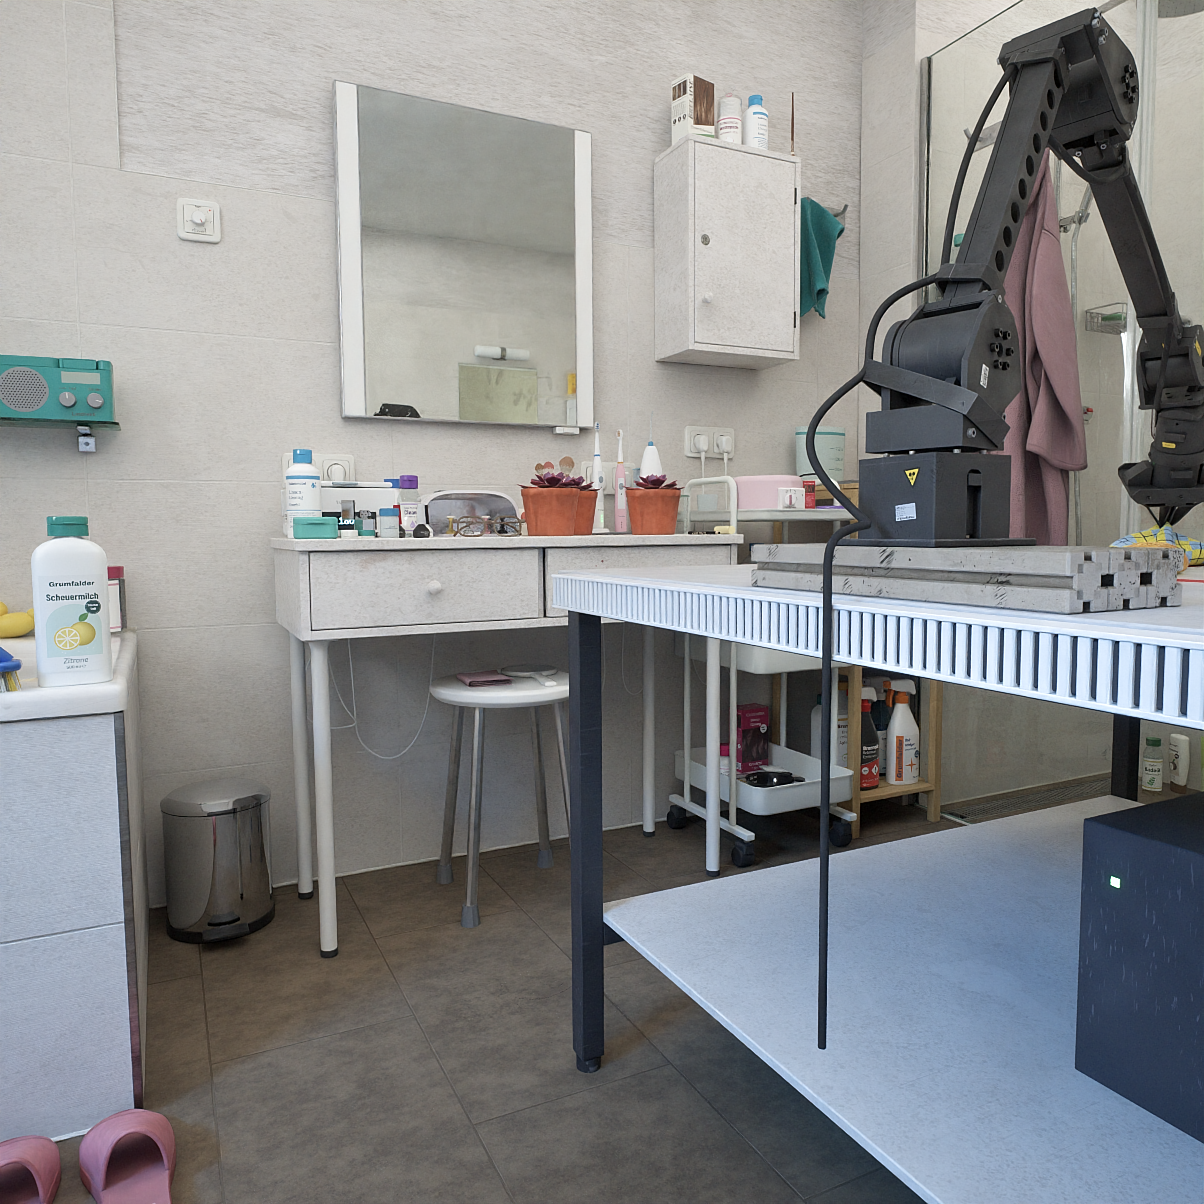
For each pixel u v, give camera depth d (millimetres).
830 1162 1091
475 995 1492
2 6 1639
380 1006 1459
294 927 1754
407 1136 1144
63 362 1626
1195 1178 743
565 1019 1417
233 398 1855
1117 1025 852
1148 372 1134
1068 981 1069
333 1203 1030
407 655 2052
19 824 1099
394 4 1956
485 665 2137
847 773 2146
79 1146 1128
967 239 774
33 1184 1032
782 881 1381
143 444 1788
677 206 2155
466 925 1747
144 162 1765
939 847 1521
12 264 1672
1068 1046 935
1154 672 472
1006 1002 1023
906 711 2343
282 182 1879
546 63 2118
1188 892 787
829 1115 841
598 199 2199
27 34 1659
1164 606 617
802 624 731
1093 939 871
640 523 1893
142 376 1779
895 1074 890
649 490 1869
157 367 1790
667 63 2258
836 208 2521
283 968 1589
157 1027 1401
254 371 1870
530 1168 1085
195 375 1821
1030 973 1089
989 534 707
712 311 2158
